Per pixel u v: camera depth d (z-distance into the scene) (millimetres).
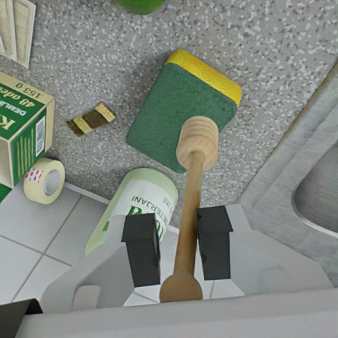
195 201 118
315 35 212
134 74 277
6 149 357
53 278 351
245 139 289
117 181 393
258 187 320
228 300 57
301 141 268
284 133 272
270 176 305
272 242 82
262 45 227
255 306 55
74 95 316
